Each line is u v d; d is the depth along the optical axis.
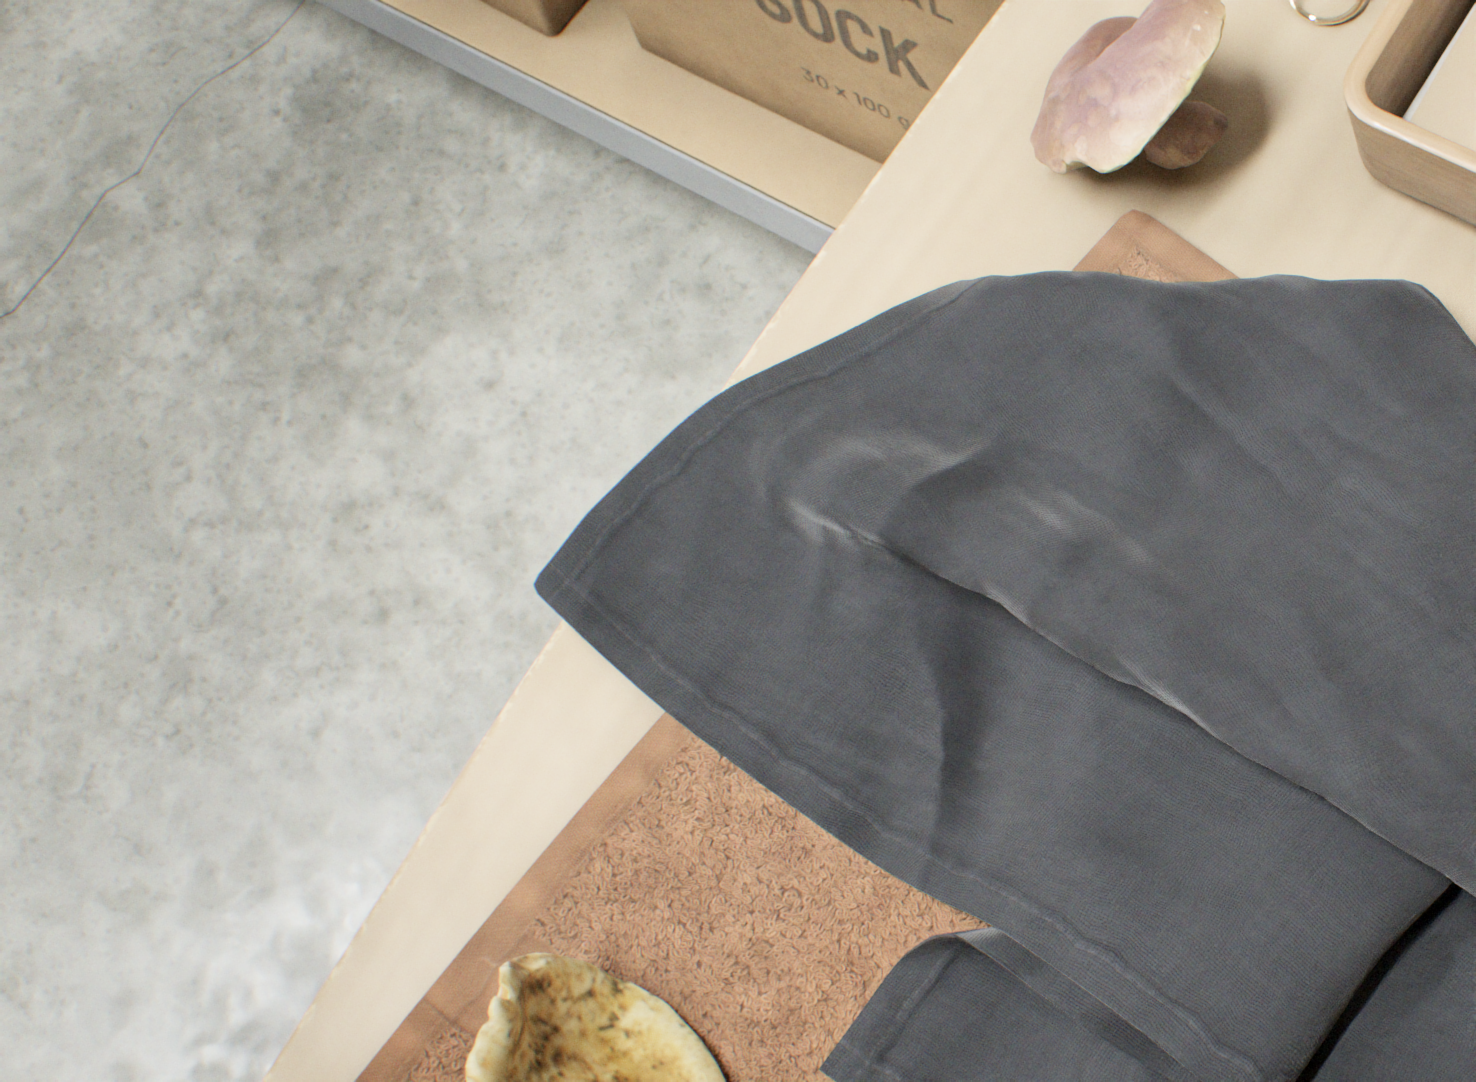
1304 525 0.527
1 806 1.386
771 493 0.540
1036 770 0.518
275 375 1.489
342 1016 0.507
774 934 0.512
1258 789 0.507
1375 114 0.548
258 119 1.556
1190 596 0.513
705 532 0.545
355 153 1.546
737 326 1.504
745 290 1.513
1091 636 0.507
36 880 1.371
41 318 1.502
